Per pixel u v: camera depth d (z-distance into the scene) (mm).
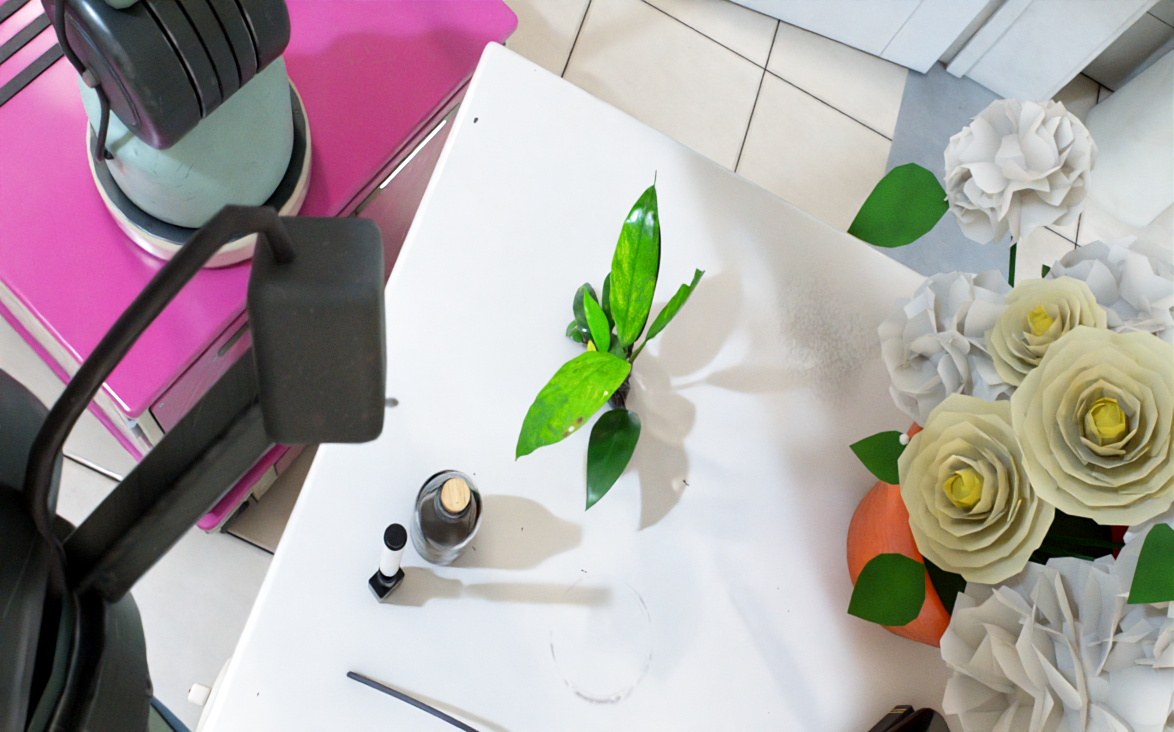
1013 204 490
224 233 123
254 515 1414
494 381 642
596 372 579
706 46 1829
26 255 831
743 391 685
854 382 709
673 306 561
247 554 1398
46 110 867
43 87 872
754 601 647
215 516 1248
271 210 126
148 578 1358
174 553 1375
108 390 820
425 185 1107
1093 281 503
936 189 520
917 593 517
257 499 1361
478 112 691
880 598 528
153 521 144
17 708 122
